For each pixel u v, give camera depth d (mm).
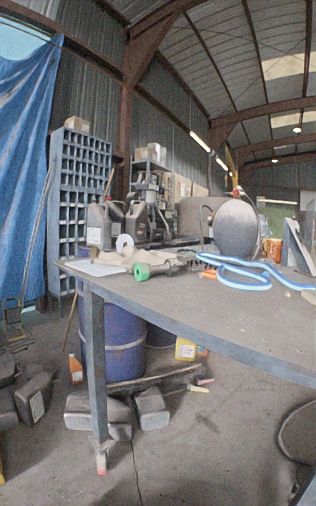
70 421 1049
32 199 2334
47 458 836
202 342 417
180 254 1033
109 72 3335
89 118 3116
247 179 12702
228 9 2943
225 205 894
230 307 403
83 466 846
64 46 2458
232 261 839
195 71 5054
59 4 2165
